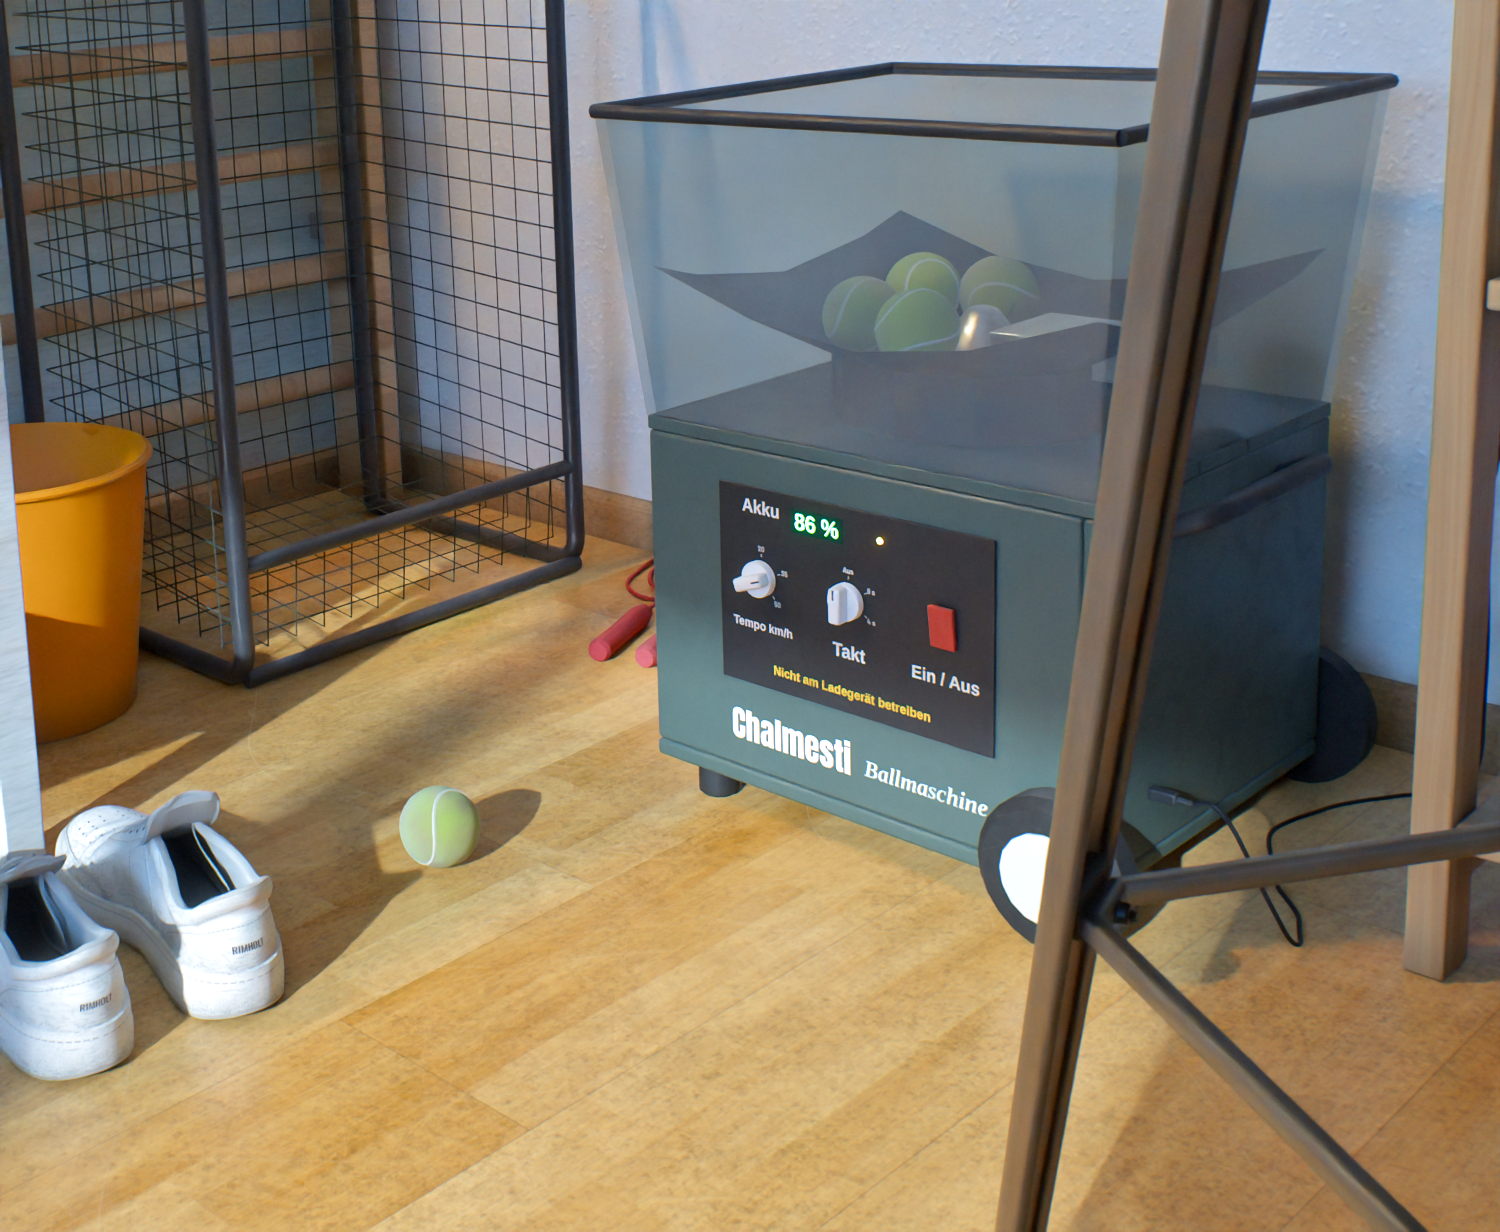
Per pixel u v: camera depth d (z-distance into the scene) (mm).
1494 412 1318
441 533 2505
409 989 1440
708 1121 1267
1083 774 859
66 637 1888
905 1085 1295
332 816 1726
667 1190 1200
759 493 1593
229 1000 1399
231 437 1954
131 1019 1372
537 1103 1295
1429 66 1640
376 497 2595
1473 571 1327
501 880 1596
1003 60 1932
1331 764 1667
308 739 1891
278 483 2651
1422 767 1364
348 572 2372
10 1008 1364
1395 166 1675
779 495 1578
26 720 1629
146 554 2258
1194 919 1484
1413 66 1650
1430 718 1354
